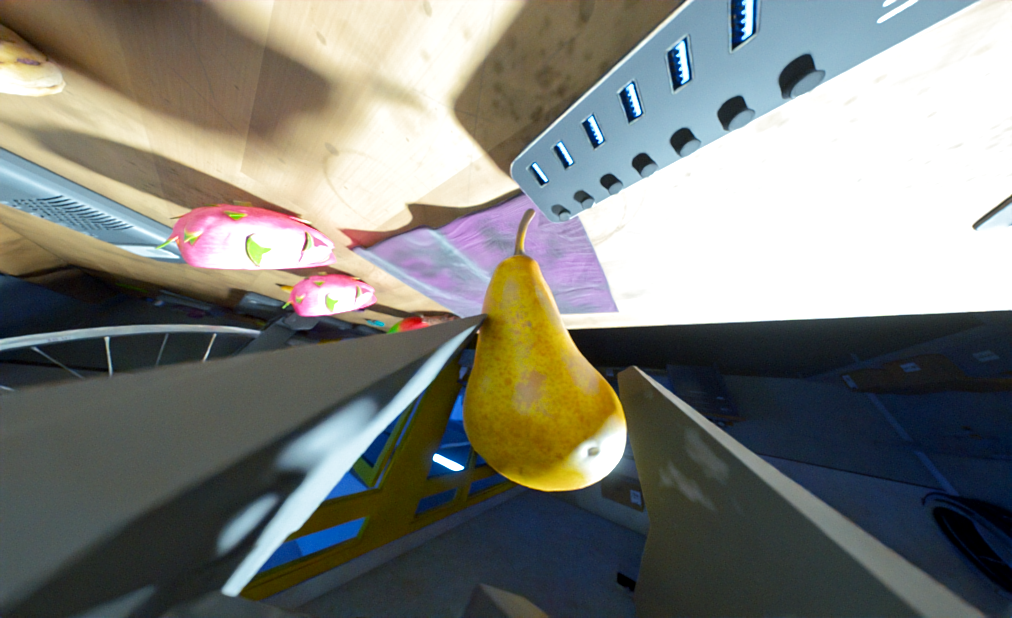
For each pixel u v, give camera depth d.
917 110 0.075
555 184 0.100
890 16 0.051
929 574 1.573
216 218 0.141
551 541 1.962
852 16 0.052
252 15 0.079
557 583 1.512
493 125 0.099
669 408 0.064
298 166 0.138
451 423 5.709
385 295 0.334
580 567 1.702
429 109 0.098
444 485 1.930
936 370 1.328
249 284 0.395
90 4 0.083
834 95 0.075
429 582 1.354
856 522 1.825
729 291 0.187
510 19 0.071
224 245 0.142
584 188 0.100
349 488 1.825
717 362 2.646
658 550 0.051
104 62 0.101
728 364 2.650
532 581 1.493
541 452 0.066
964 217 0.104
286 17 0.078
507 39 0.075
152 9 0.082
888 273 0.142
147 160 0.153
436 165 0.122
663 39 0.059
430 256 0.207
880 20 0.052
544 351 0.080
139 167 0.161
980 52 0.063
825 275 0.152
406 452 1.694
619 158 0.087
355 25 0.077
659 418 0.065
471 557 1.614
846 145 0.086
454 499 2.050
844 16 0.052
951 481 1.659
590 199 0.101
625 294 0.219
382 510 1.491
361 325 0.560
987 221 0.102
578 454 0.067
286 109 0.107
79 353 0.769
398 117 0.103
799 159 0.093
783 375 2.620
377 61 0.085
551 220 0.120
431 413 1.938
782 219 0.119
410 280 0.263
